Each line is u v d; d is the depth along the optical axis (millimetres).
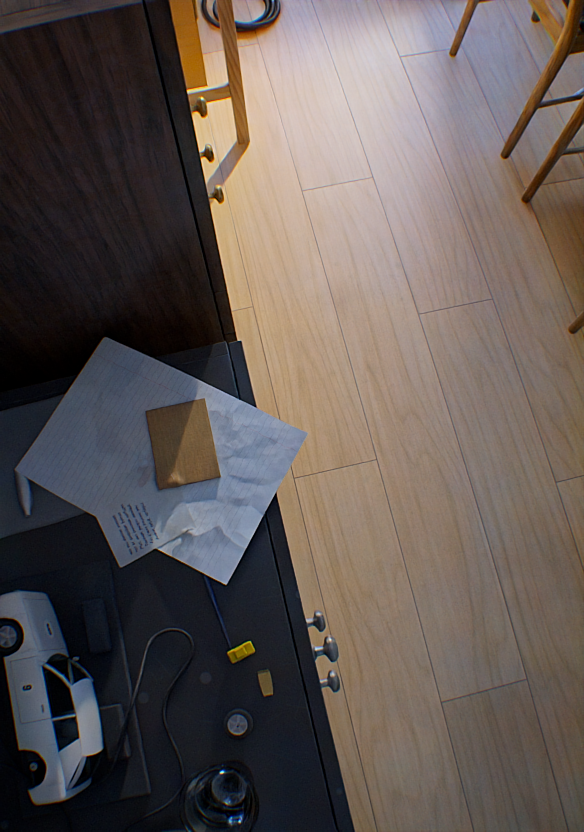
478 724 1509
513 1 2138
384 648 1565
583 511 1645
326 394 1748
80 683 761
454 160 1949
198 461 912
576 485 1664
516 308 1807
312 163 1954
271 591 865
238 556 873
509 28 2101
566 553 1617
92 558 882
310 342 1790
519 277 1834
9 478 915
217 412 935
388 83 2038
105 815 789
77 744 724
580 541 1624
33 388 953
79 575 864
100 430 932
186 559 872
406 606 1591
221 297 983
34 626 759
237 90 1817
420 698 1530
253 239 1884
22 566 880
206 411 931
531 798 1457
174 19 1758
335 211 1905
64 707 810
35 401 947
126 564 878
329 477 1686
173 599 865
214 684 833
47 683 819
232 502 899
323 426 1724
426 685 1538
